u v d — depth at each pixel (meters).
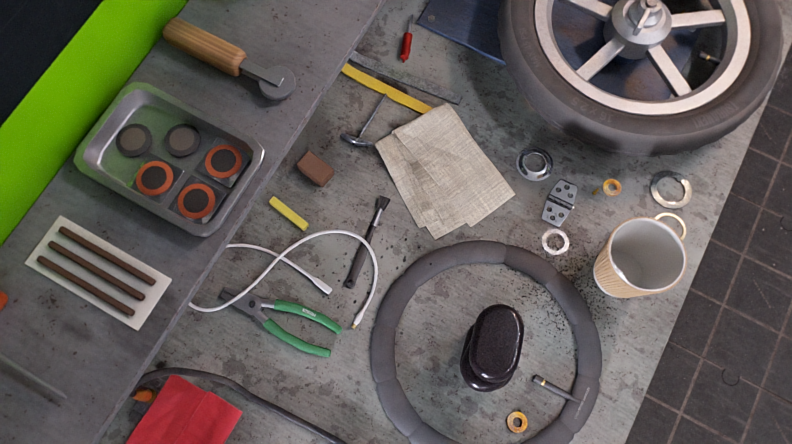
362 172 0.977
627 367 0.885
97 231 0.552
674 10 1.063
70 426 0.503
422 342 0.898
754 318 1.763
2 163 0.507
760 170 1.897
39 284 0.538
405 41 1.030
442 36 1.051
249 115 0.586
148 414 0.862
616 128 0.881
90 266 0.535
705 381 1.712
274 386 0.881
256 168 0.550
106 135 0.571
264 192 0.969
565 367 0.886
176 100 0.571
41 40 0.484
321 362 0.890
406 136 0.984
